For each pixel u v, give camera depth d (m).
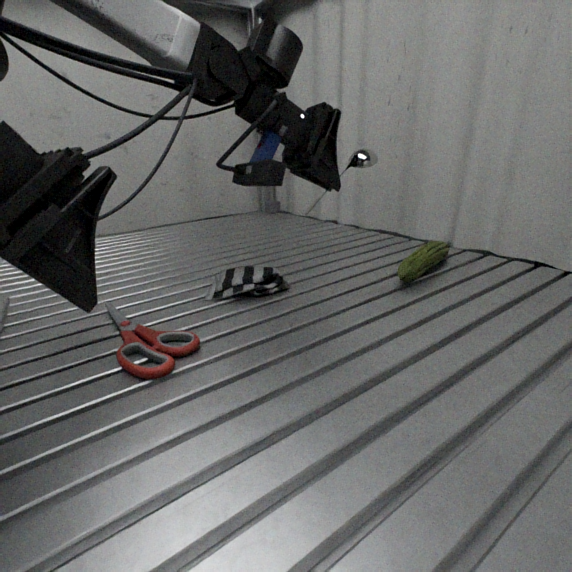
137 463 0.225
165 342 0.355
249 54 0.396
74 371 0.314
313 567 0.167
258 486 0.196
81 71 0.764
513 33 0.482
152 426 0.244
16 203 0.225
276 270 0.517
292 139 0.485
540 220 0.512
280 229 0.840
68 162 0.242
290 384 0.286
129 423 0.254
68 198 0.249
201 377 0.296
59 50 0.326
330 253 0.633
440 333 0.343
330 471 0.203
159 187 0.941
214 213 1.061
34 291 0.520
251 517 0.188
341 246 0.667
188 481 0.204
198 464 0.212
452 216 0.628
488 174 0.555
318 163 0.517
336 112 0.489
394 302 0.417
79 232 0.265
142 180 0.912
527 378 0.276
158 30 0.363
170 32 0.367
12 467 0.218
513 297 0.412
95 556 0.166
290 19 0.842
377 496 0.186
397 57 0.645
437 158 0.621
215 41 0.387
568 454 0.206
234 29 0.919
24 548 0.171
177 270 0.579
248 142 1.036
